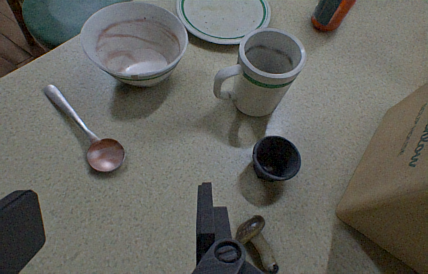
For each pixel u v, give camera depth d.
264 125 0.366
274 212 0.308
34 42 1.564
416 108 0.310
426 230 0.233
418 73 0.434
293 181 0.329
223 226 0.102
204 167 0.328
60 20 0.758
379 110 0.394
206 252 0.089
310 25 0.476
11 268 0.110
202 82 0.395
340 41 0.461
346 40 0.463
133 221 0.291
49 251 0.274
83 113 0.352
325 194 0.325
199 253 0.091
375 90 0.413
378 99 0.404
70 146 0.328
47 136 0.332
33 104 0.352
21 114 0.344
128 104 0.365
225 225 0.103
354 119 0.383
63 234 0.281
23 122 0.339
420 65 0.443
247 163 0.336
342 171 0.342
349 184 0.326
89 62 0.394
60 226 0.285
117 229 0.286
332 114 0.385
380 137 0.344
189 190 0.312
